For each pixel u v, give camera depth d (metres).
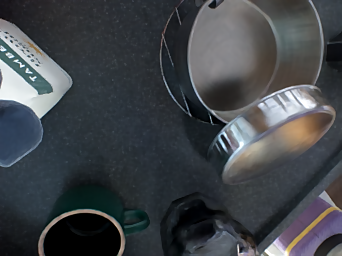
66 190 0.335
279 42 0.341
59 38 0.288
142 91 0.325
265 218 0.428
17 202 0.324
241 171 0.314
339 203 1.728
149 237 0.384
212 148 0.294
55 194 0.333
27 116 0.079
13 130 0.076
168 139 0.350
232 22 0.323
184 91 0.319
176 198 0.378
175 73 0.317
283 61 0.341
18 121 0.076
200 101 0.270
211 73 0.334
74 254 0.319
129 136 0.336
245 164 0.299
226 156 0.274
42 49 0.286
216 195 0.393
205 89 0.338
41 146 0.313
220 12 0.316
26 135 0.079
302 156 0.413
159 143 0.349
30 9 0.274
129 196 0.359
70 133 0.318
